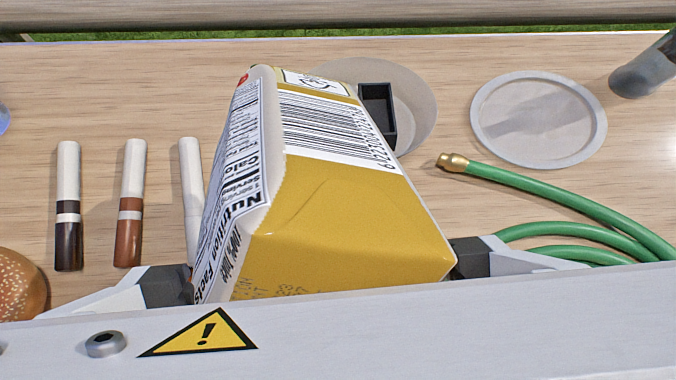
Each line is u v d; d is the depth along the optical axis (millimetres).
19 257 360
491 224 414
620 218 403
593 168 435
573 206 413
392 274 131
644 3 979
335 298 100
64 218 377
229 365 79
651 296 90
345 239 124
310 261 124
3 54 433
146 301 137
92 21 913
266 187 133
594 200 426
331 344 83
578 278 100
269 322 92
